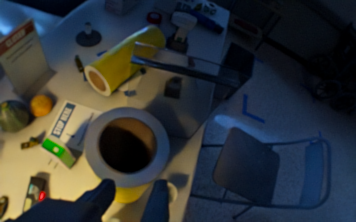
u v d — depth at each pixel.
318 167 0.790
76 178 0.441
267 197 0.906
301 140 0.941
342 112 2.571
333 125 2.273
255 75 2.167
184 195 0.519
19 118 0.400
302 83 2.498
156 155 0.247
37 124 0.468
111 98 0.600
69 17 0.725
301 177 1.619
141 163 0.392
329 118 2.319
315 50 2.564
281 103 2.072
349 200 1.677
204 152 1.439
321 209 1.498
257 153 1.033
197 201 1.223
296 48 2.647
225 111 1.721
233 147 1.002
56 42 0.635
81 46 0.666
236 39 2.455
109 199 0.164
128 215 0.441
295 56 2.757
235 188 0.881
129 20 0.835
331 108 2.481
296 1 2.104
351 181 1.846
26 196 0.349
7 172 0.370
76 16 0.742
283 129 1.864
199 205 1.212
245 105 1.847
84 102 0.559
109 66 0.528
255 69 2.233
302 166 1.695
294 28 2.410
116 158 0.396
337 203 1.598
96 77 0.583
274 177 0.985
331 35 2.288
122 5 0.794
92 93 0.585
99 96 0.589
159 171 0.237
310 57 2.686
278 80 2.294
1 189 0.343
